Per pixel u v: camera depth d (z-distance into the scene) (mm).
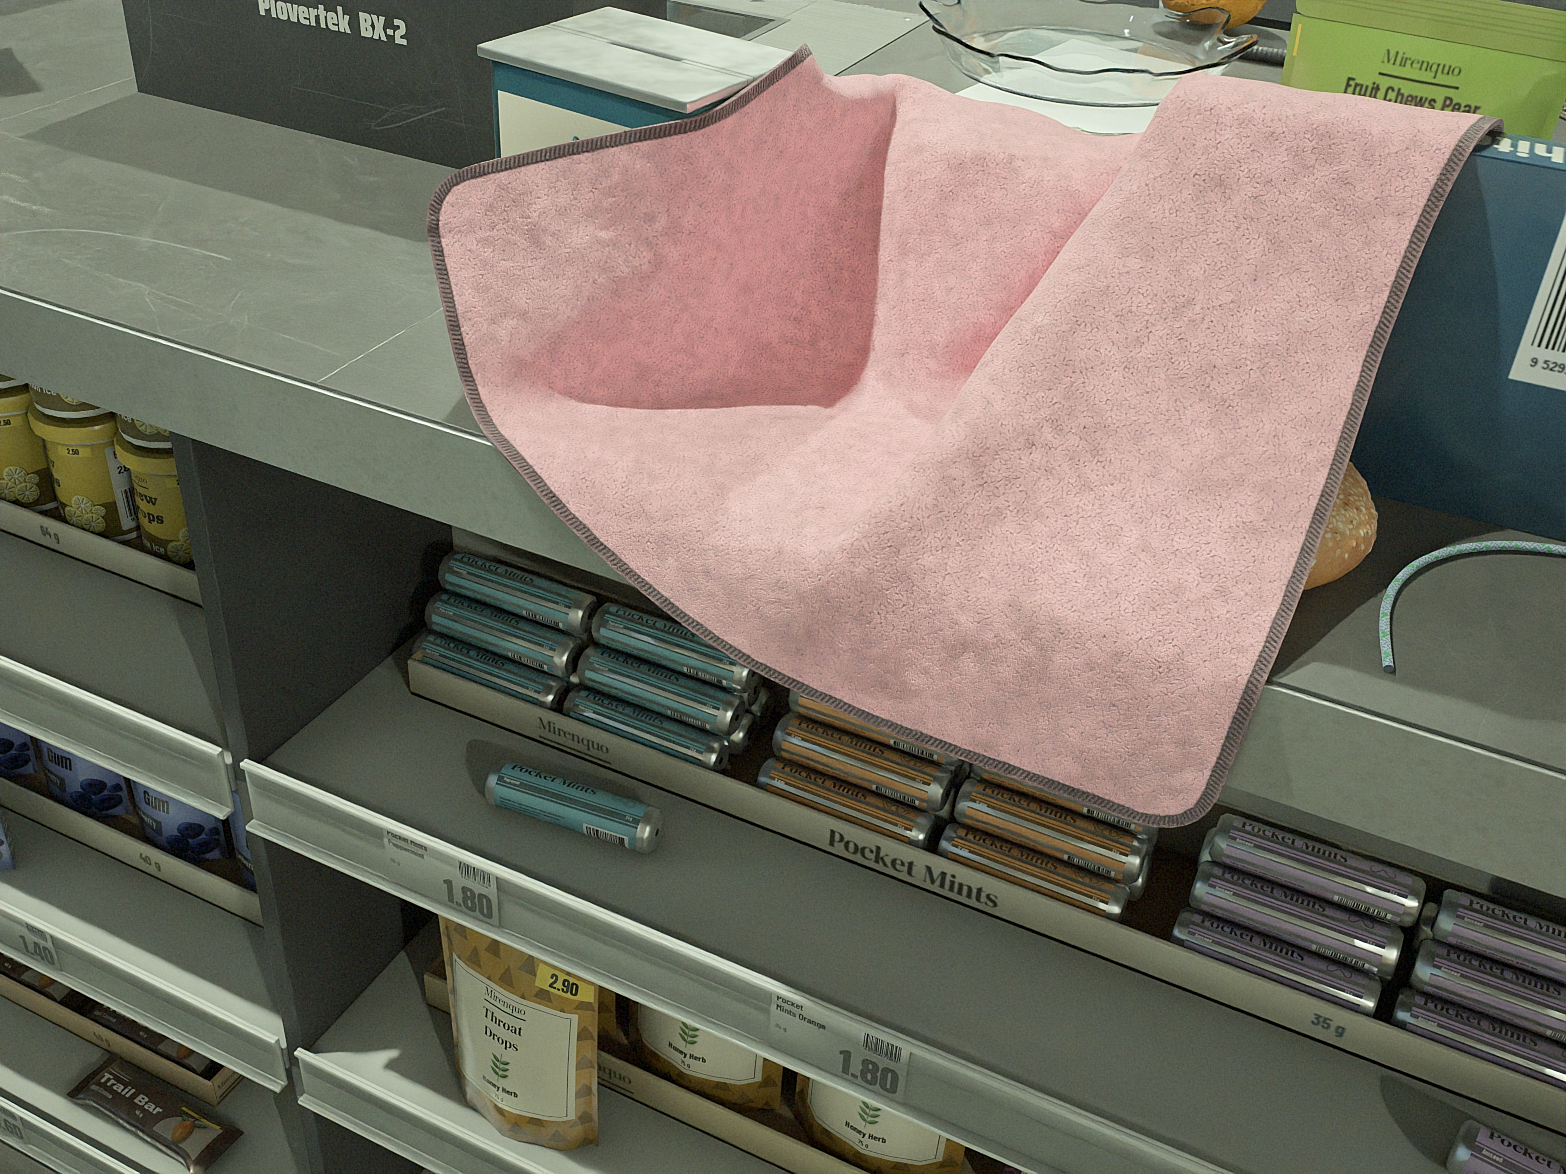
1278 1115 622
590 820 718
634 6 726
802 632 498
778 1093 850
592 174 520
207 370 588
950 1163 809
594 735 762
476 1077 828
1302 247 488
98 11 939
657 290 539
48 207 689
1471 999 630
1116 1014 660
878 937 689
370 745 776
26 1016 1145
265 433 591
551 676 789
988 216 565
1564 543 520
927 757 715
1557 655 467
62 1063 1113
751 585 501
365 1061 874
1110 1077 633
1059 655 471
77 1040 1130
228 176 730
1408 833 453
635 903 698
